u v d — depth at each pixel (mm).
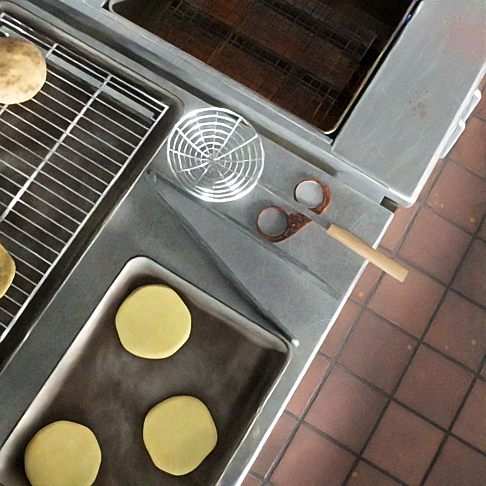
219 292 1081
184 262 1091
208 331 1061
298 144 1176
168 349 1041
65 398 1017
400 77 1203
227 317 1061
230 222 1109
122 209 1108
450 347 2024
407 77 1205
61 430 995
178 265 1089
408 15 1267
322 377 1973
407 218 2129
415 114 1185
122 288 1066
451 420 1964
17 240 1079
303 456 1906
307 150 1177
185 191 1101
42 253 1076
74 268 1051
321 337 1074
